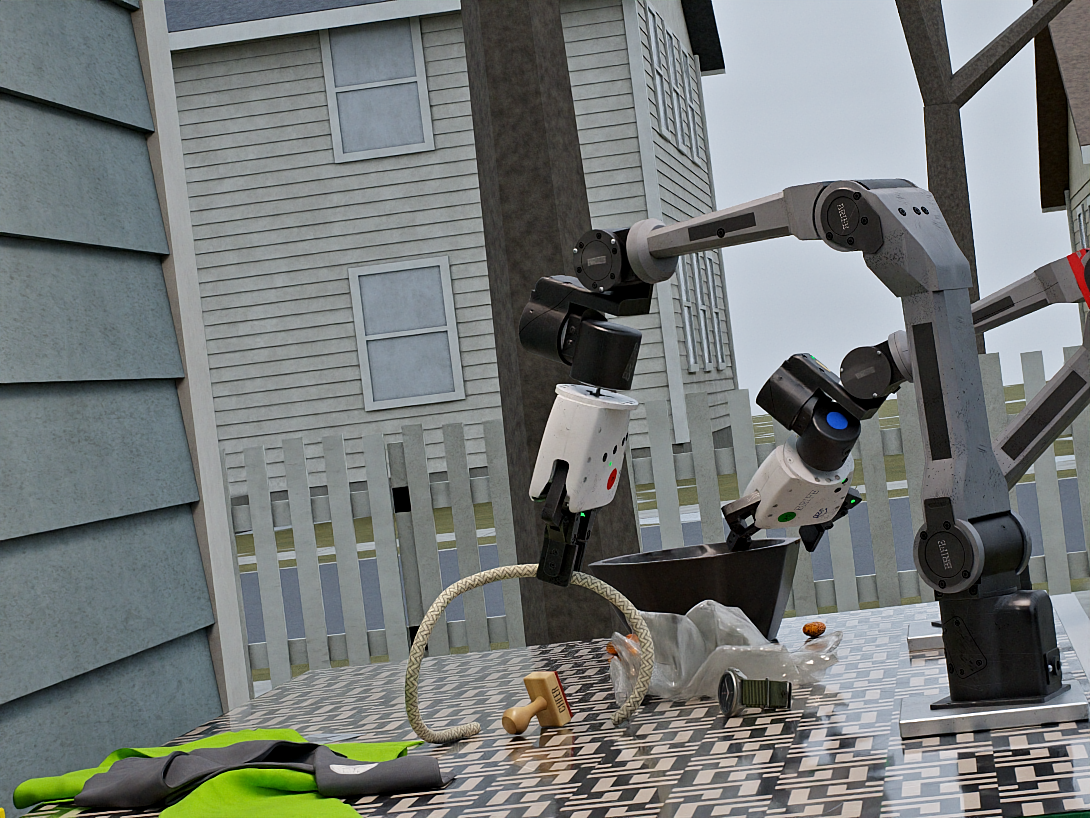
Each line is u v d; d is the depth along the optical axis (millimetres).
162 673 3350
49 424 3033
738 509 2981
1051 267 2782
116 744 3120
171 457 3484
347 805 2164
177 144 3661
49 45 3187
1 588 2816
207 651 3563
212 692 3547
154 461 3406
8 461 2875
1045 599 2210
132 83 3513
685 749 2269
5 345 2899
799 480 2938
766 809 1905
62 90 3201
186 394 3575
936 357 2209
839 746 2175
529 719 2503
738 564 3016
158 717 3297
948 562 2199
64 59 3235
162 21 3661
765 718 2409
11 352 2914
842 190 2235
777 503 2964
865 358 2872
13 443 2902
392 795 2207
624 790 2078
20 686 2810
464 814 2055
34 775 2837
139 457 3346
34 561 2933
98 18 3419
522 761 2319
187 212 3670
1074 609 3068
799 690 2588
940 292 2208
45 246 3106
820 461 2918
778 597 3062
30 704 2870
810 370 2907
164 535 3431
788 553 3059
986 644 2200
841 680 2628
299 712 2946
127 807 2321
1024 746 2054
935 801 1852
